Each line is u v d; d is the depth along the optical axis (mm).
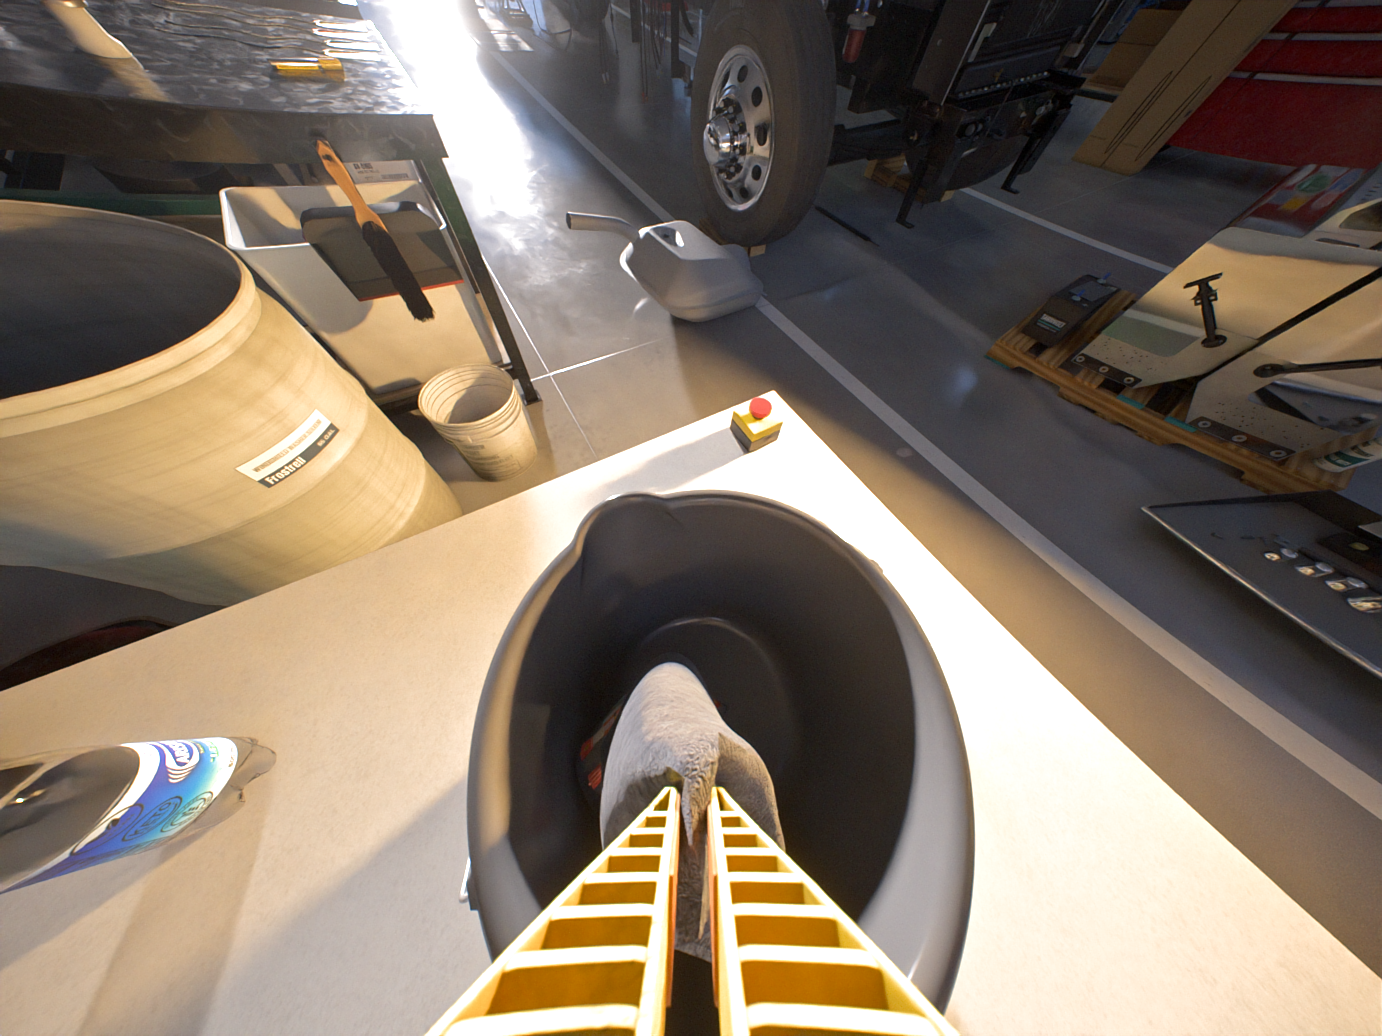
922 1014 59
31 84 833
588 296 2364
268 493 829
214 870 405
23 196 2063
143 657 496
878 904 263
